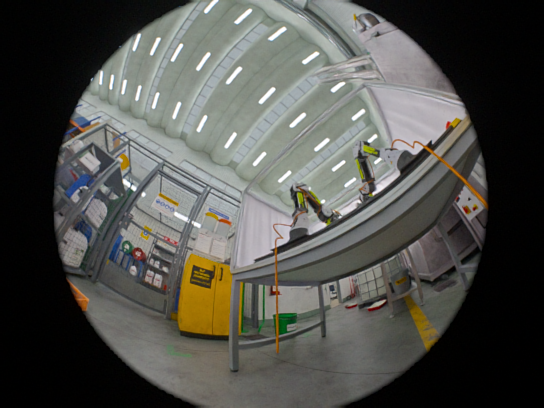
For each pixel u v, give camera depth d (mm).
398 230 364
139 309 470
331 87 3857
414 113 244
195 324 596
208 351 364
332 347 419
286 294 2014
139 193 1219
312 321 1461
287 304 1871
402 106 301
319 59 2766
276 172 8076
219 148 6545
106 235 560
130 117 3226
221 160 7139
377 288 1259
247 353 454
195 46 1842
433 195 196
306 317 1872
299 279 865
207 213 1807
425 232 461
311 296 2350
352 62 1135
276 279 343
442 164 91
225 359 317
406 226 349
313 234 409
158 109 3919
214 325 695
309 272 672
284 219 1470
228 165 7889
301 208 635
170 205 1564
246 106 4944
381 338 248
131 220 961
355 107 4435
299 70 3403
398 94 255
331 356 301
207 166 6584
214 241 1731
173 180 1783
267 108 5106
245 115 5255
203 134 5814
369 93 478
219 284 1026
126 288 500
